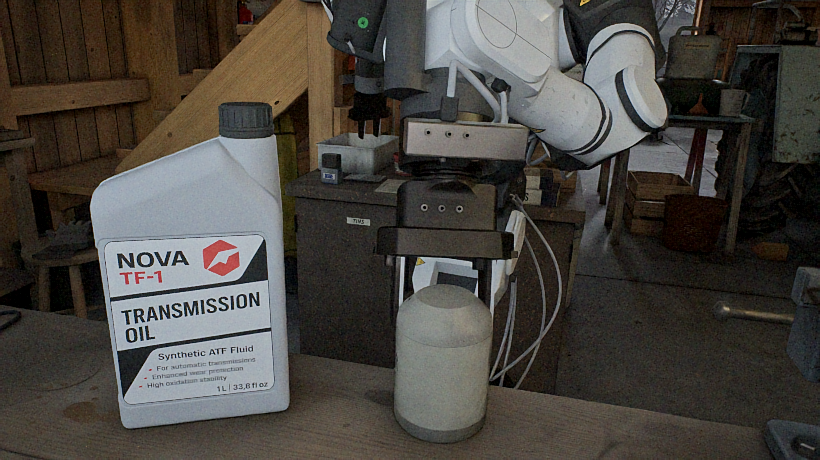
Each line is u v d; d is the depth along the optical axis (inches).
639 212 148.31
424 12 19.04
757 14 470.13
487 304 19.52
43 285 81.67
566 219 57.59
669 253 137.10
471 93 18.80
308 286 68.37
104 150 126.72
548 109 22.52
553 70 22.42
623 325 100.60
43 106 104.24
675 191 144.83
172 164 16.61
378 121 63.72
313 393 20.87
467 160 18.11
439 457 17.81
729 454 18.31
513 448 18.31
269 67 84.90
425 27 19.15
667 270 126.43
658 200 162.60
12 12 102.29
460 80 18.86
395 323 19.26
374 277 65.81
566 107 22.85
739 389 82.43
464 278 41.17
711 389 82.24
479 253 19.03
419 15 18.82
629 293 113.91
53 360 22.50
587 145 24.31
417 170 19.57
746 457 18.20
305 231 66.31
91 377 21.46
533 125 23.37
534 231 59.57
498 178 39.09
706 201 141.91
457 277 41.34
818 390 82.74
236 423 19.12
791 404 79.25
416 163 19.25
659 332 98.46
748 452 18.43
